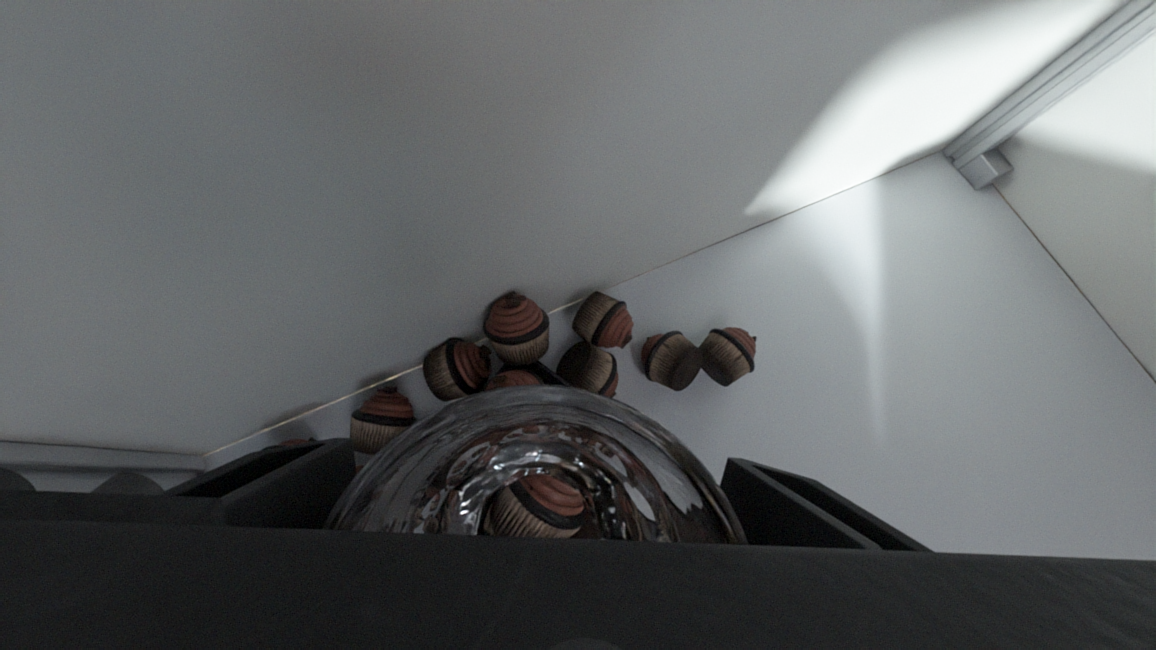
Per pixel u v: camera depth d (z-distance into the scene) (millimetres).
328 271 280
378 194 239
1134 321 608
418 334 431
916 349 589
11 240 173
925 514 523
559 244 393
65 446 323
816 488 79
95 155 159
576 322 507
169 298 239
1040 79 569
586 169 306
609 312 489
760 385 551
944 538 517
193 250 217
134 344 260
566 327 547
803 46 291
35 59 129
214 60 149
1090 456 568
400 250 294
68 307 214
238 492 57
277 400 422
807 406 549
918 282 621
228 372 336
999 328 612
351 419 444
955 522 524
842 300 600
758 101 327
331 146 199
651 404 529
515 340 414
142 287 224
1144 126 534
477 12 175
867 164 593
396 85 187
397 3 159
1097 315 636
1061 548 528
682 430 523
